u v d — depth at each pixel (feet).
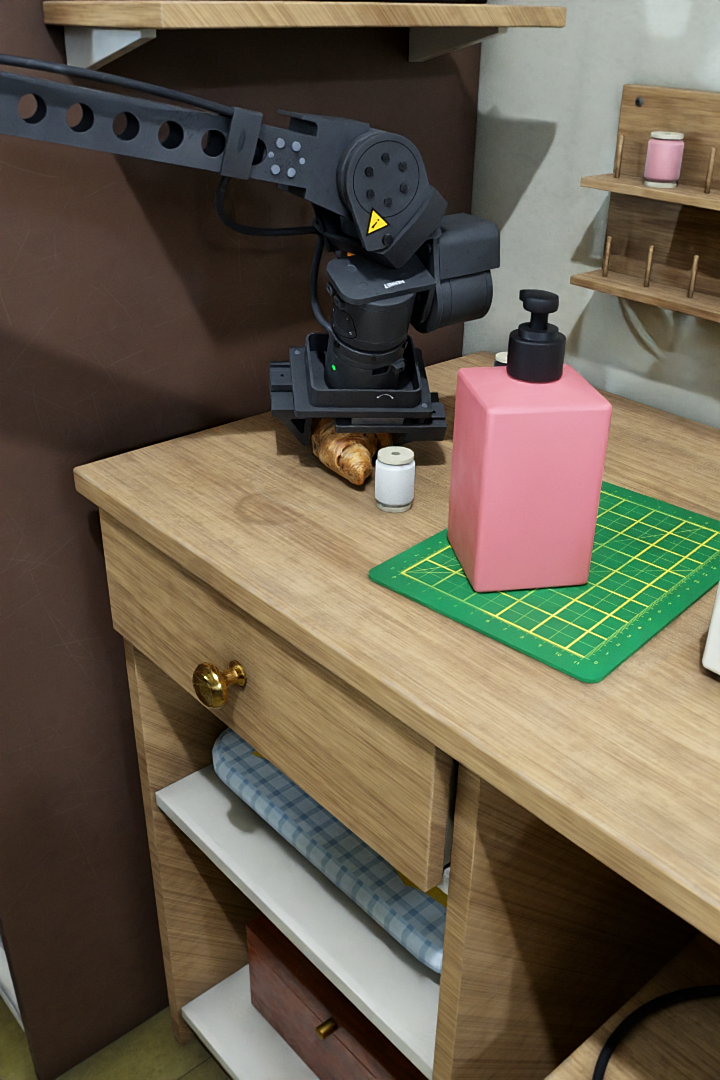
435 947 2.519
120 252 2.665
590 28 2.917
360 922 2.793
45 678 3.020
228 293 2.941
